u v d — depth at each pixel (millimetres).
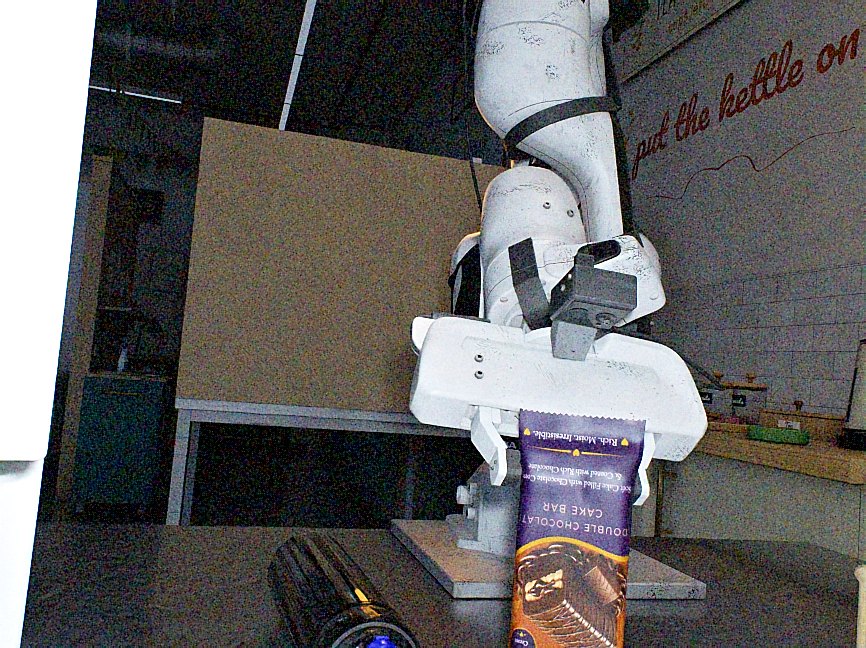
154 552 797
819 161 2125
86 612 606
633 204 3094
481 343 506
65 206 217
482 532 854
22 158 212
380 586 739
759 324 2281
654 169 2964
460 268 666
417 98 7346
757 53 2434
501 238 592
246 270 2026
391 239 2139
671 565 937
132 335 8299
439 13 5641
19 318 211
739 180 2453
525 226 584
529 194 606
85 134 8246
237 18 6021
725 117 2559
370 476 5036
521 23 670
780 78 2315
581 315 469
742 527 1466
